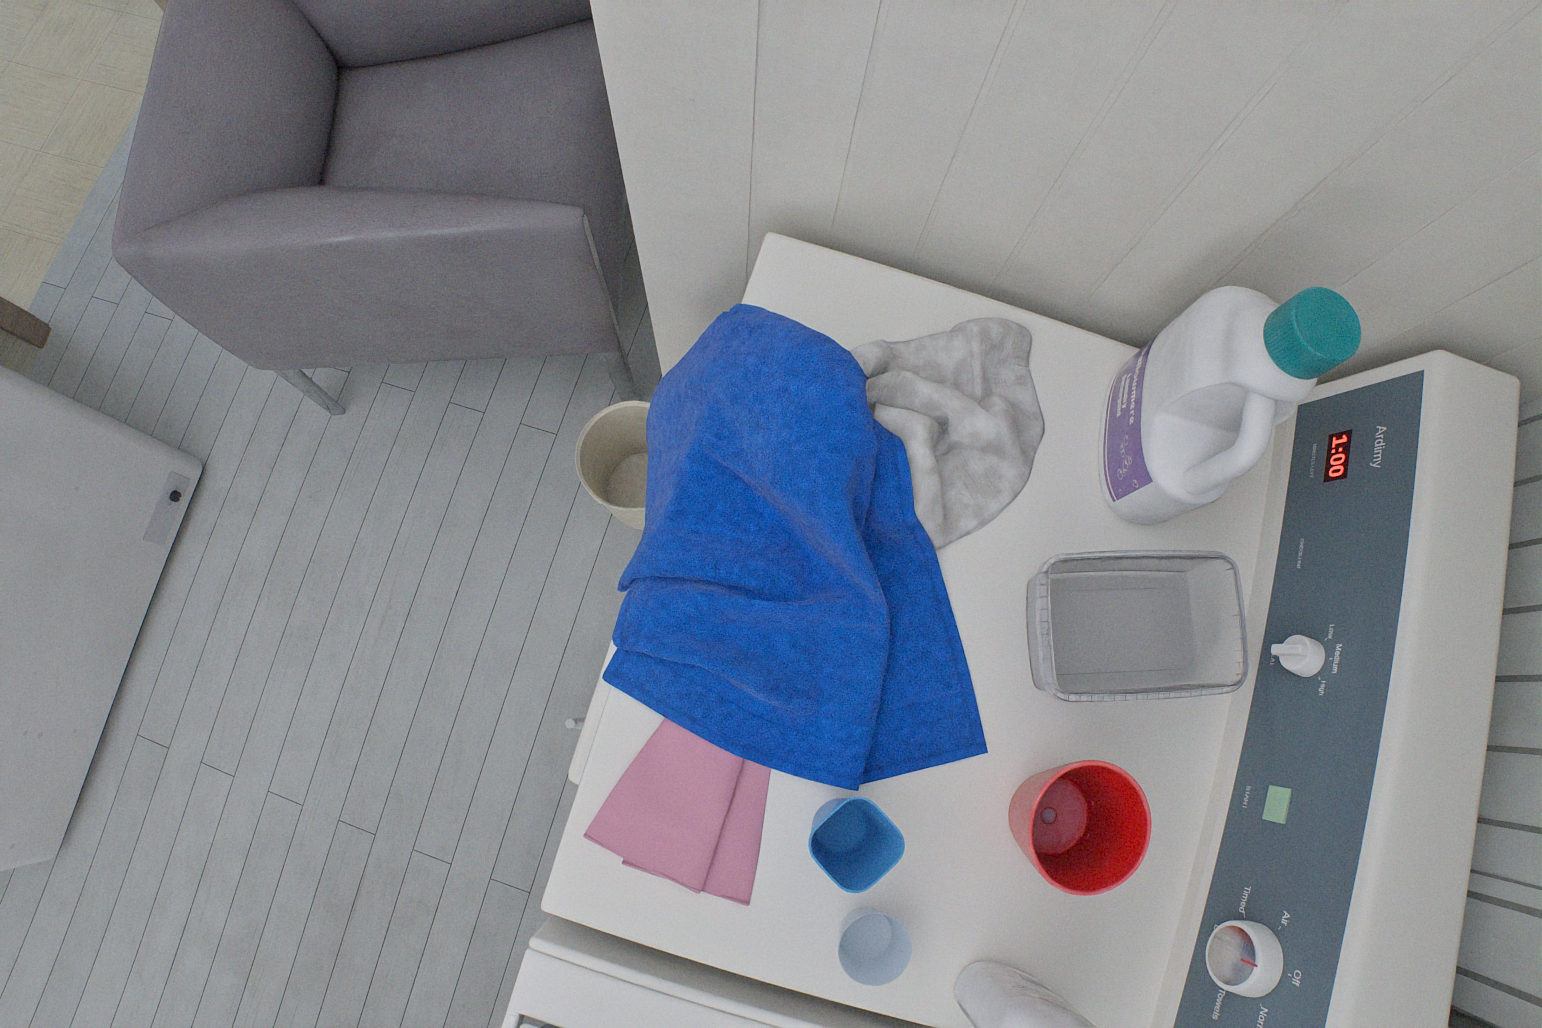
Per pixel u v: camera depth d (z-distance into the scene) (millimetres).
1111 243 724
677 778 713
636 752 731
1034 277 819
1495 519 608
